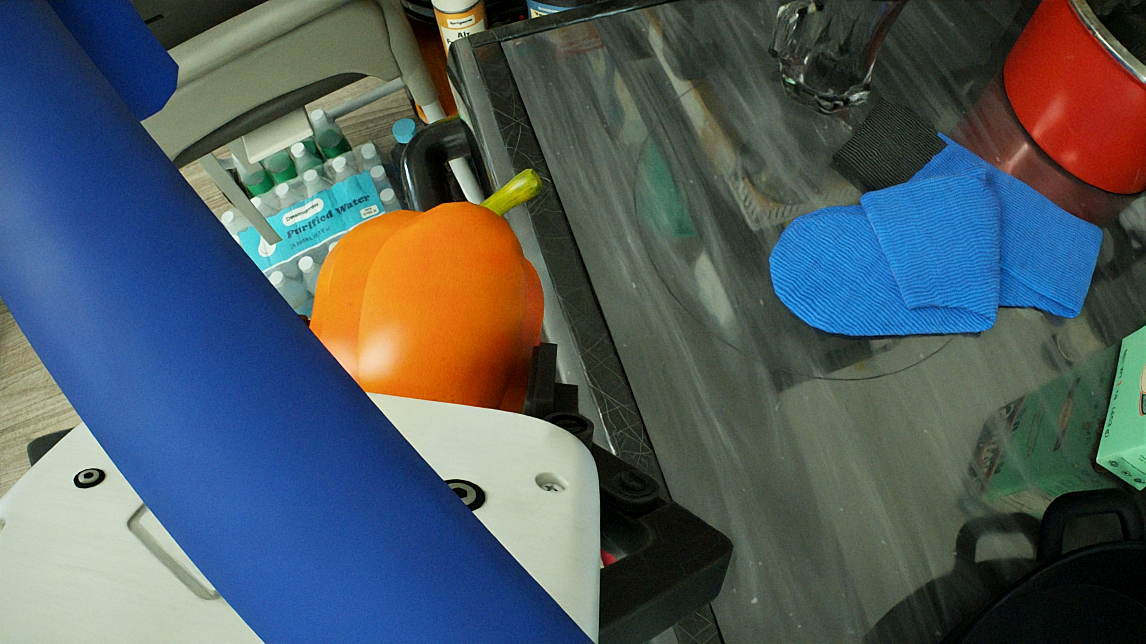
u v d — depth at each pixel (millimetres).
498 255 182
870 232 361
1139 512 251
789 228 366
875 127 391
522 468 109
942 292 336
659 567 120
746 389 335
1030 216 364
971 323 340
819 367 338
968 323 340
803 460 319
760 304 353
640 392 336
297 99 824
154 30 620
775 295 355
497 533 92
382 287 176
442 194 462
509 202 224
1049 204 367
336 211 1226
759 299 354
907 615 285
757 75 418
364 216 1217
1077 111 347
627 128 402
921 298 334
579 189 385
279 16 633
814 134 398
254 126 822
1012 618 275
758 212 376
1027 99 385
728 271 361
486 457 110
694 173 387
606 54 428
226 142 819
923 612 285
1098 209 373
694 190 383
